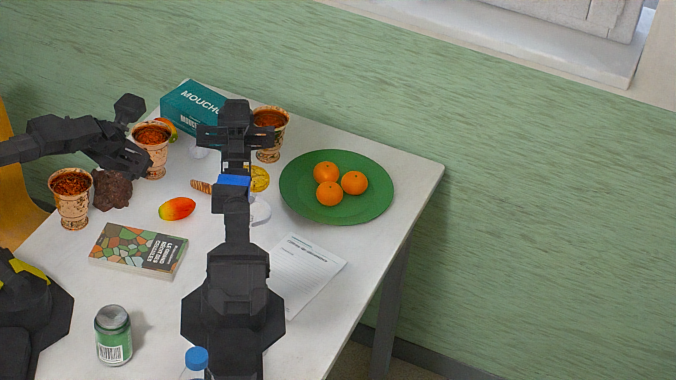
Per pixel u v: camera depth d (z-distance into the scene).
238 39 2.604
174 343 2.062
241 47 2.615
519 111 2.398
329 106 2.612
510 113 2.411
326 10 2.448
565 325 2.722
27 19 2.856
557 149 2.417
